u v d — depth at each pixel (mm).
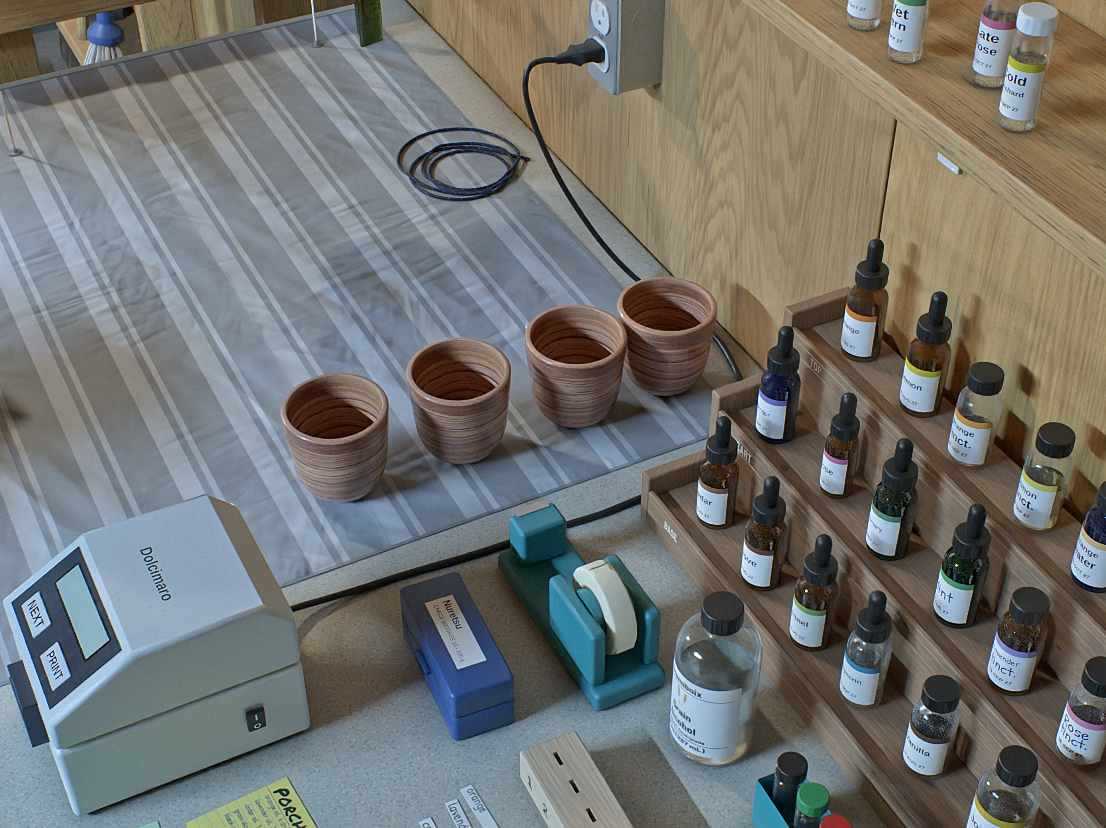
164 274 1645
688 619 1297
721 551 1312
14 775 1184
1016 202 898
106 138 1841
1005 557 1144
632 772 1186
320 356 1546
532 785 1156
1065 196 879
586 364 1400
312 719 1222
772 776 1128
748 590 1280
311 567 1339
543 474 1423
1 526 1375
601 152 1714
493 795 1171
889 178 1263
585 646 1203
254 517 1383
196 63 1970
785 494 1274
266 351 1552
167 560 1150
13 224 1712
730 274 1540
